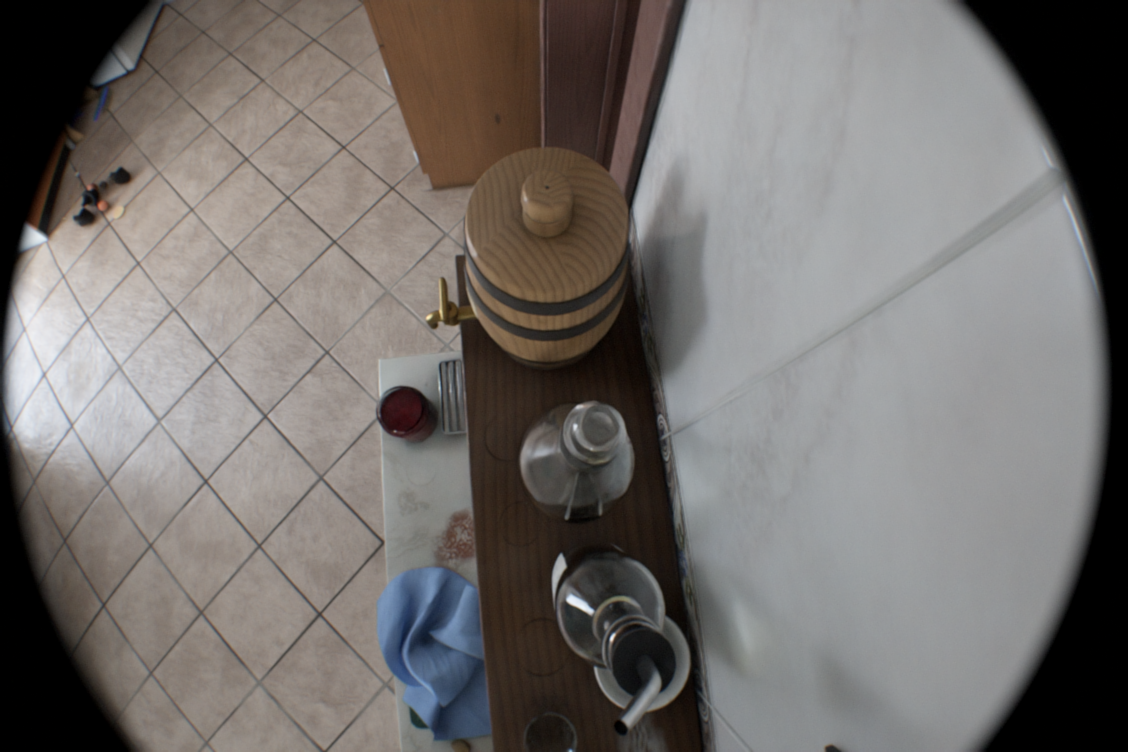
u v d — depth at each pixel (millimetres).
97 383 1776
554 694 461
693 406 405
